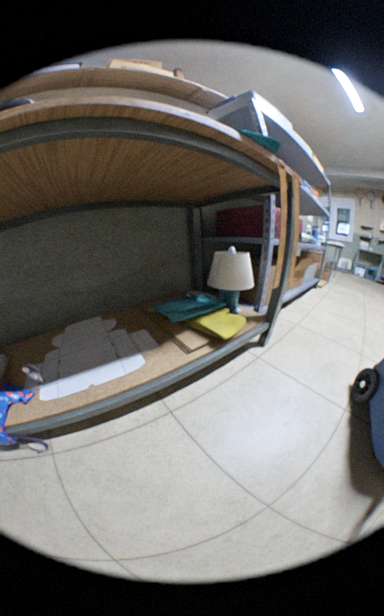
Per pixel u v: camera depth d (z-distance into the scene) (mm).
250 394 496
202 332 555
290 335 801
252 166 230
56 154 114
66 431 333
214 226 955
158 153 210
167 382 414
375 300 1177
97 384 363
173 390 543
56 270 581
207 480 221
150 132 109
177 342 529
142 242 762
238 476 221
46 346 516
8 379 318
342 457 163
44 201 312
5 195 155
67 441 297
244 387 530
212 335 529
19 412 222
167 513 115
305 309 1083
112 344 539
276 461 241
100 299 778
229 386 543
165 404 484
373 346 567
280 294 563
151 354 487
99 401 325
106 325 663
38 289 561
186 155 227
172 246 870
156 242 805
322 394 421
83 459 250
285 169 246
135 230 708
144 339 559
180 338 529
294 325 891
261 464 244
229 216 743
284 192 285
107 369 419
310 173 729
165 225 780
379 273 1896
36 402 271
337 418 306
